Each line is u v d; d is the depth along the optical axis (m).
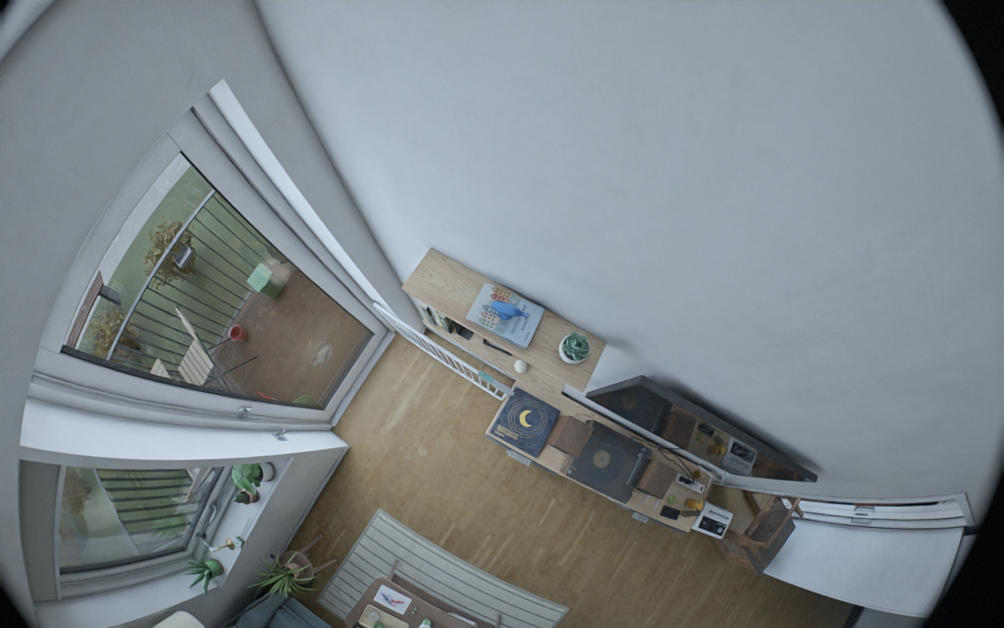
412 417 2.273
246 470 1.190
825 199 0.216
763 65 0.170
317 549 1.870
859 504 0.902
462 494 2.056
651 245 0.483
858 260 0.221
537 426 1.768
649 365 0.872
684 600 1.553
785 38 0.132
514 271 0.860
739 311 0.462
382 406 2.307
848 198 0.189
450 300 0.972
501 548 1.891
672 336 0.669
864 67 0.085
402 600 1.416
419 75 0.430
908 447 0.254
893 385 0.253
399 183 0.779
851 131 0.141
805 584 0.921
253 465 1.264
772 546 1.287
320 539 1.905
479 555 1.875
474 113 0.452
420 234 0.996
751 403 0.675
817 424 0.522
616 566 1.769
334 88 0.550
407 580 1.685
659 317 0.641
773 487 1.194
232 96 0.493
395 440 2.211
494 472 2.110
